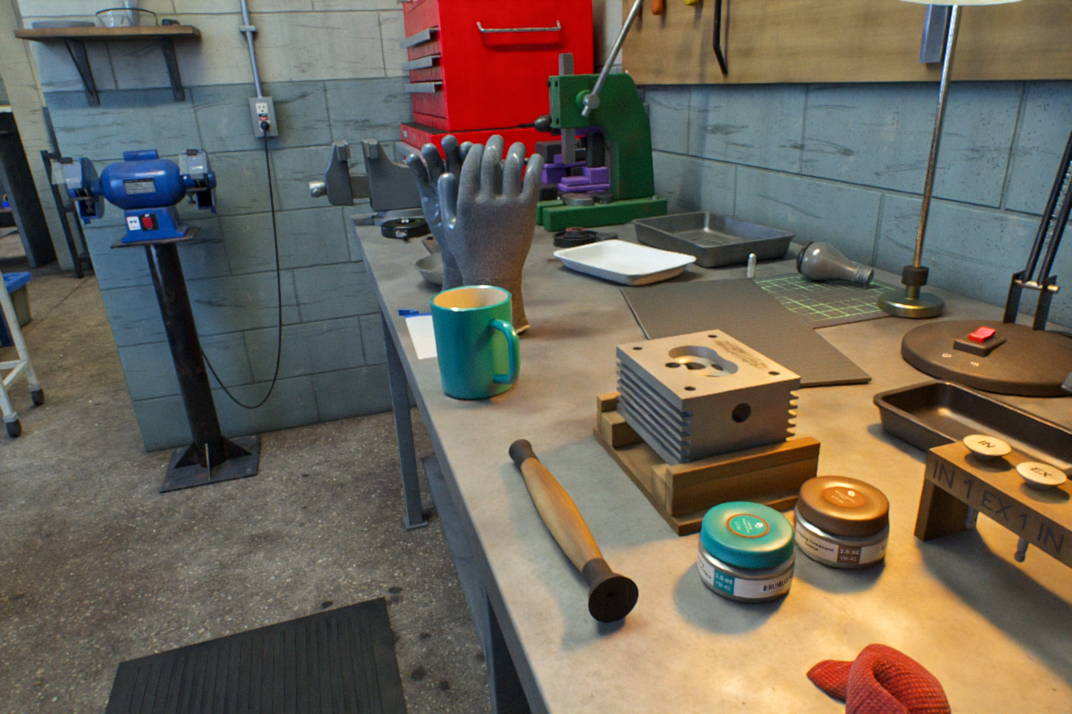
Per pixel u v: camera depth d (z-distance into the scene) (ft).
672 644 1.298
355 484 7.512
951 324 2.510
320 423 8.916
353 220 5.551
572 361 2.606
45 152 15.618
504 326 2.180
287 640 5.410
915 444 1.897
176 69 7.147
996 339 2.307
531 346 2.771
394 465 7.850
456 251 2.821
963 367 2.252
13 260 18.943
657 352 1.833
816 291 3.248
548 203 5.002
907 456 1.877
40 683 5.137
